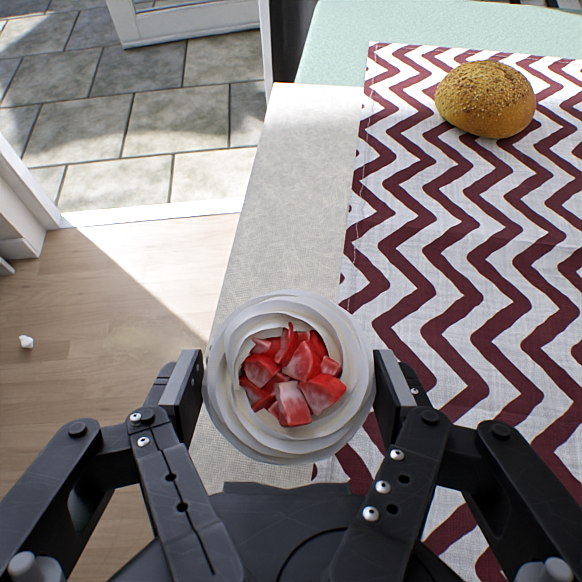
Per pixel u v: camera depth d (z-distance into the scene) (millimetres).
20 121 1799
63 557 95
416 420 114
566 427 200
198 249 1388
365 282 249
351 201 281
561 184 280
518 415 205
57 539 92
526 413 205
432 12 403
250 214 281
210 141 1651
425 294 243
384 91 338
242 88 1816
